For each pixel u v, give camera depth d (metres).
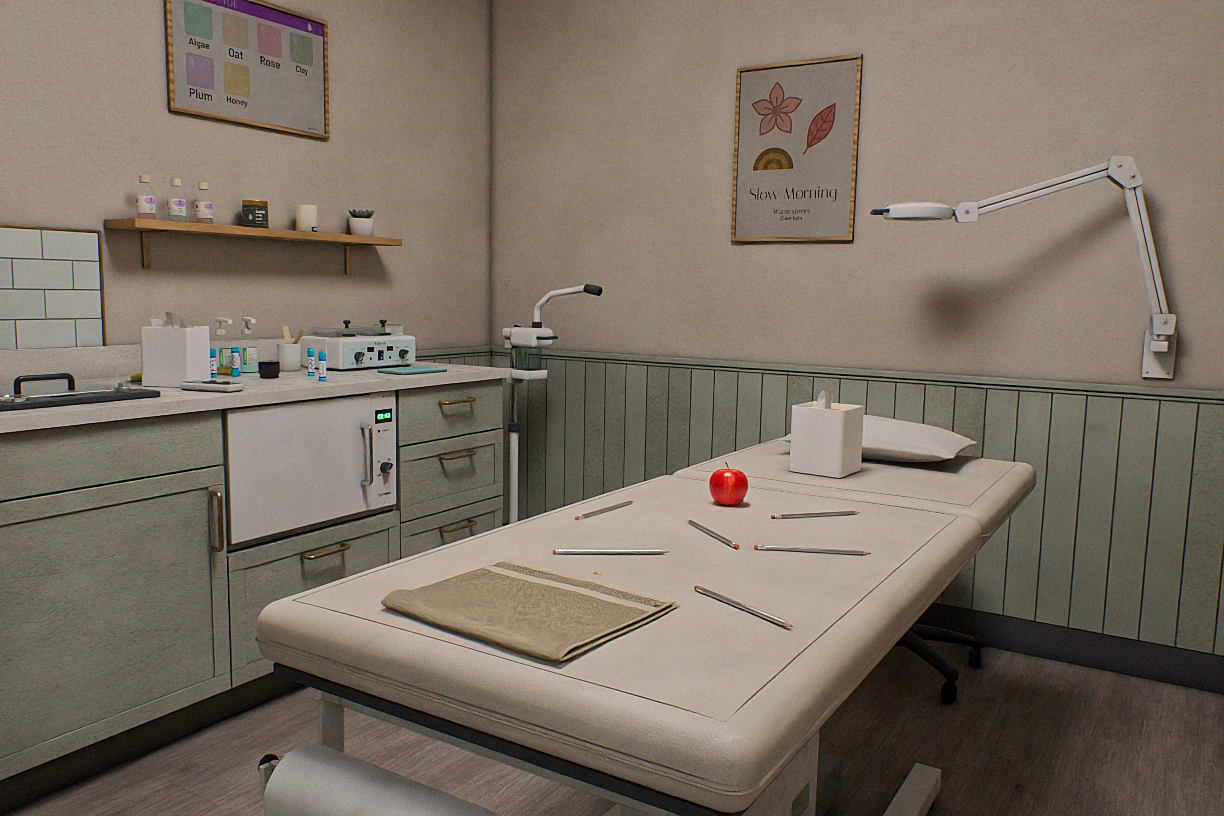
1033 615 3.001
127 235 2.669
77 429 2.015
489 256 4.022
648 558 1.482
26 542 1.945
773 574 1.406
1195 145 2.663
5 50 2.363
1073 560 2.928
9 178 2.395
